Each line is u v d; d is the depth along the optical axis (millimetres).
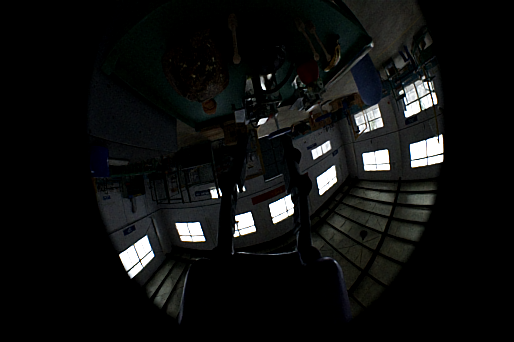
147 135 226
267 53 187
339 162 10623
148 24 68
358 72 1117
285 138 98
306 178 62
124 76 77
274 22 186
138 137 178
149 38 86
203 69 156
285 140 96
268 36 171
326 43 267
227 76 238
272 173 9342
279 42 183
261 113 322
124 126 118
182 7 90
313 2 146
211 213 7040
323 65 387
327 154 10535
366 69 978
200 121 510
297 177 63
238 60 126
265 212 8015
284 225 7948
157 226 4099
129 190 2467
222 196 50
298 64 350
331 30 218
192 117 435
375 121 6589
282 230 7785
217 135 2324
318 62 361
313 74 304
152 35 87
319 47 282
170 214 5808
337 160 10650
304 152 10039
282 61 220
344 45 278
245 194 8116
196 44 127
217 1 113
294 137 10195
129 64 81
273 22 185
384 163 5514
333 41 259
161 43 113
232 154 78
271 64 206
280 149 101
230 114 576
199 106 381
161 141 309
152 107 268
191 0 90
